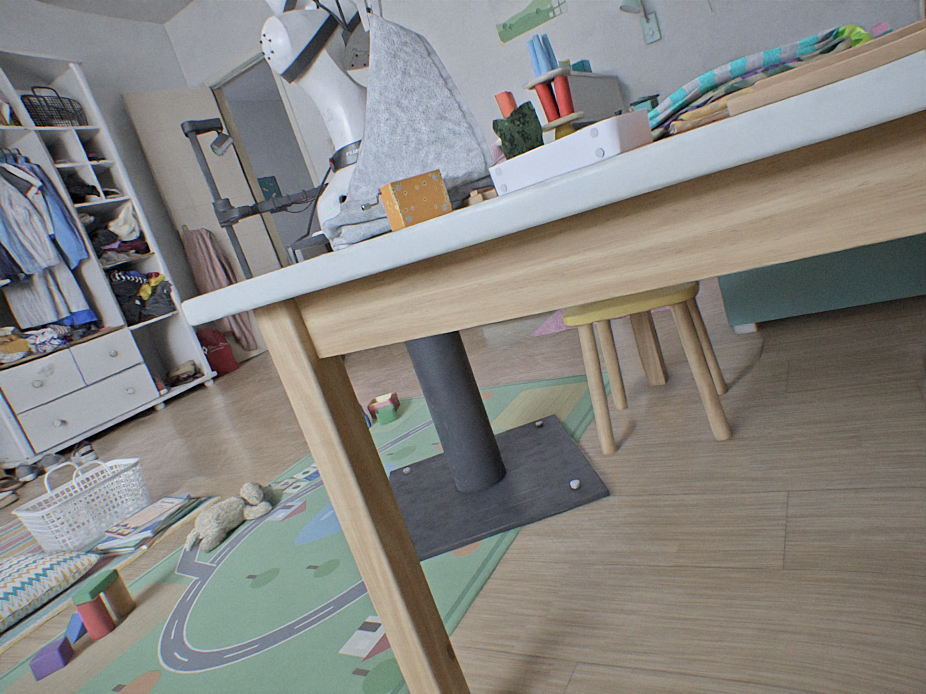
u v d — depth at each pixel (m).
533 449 1.380
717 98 0.620
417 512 1.267
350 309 0.530
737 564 0.840
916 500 0.846
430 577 1.046
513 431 1.522
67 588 1.505
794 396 1.260
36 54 3.492
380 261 0.428
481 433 1.254
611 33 3.321
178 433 2.915
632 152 0.327
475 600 0.952
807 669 0.651
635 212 0.388
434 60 0.686
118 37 4.452
